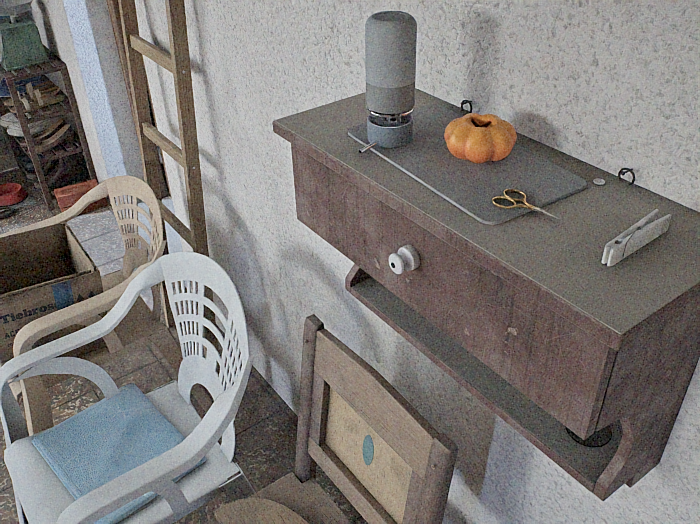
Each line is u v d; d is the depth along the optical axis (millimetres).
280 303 2059
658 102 806
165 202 3525
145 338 2049
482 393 1080
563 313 691
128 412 1784
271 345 2268
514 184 873
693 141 788
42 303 1818
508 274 739
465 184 876
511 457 1340
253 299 2247
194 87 1991
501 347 830
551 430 1013
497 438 1356
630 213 816
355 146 985
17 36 3085
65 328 1896
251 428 2274
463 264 832
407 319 1231
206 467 1656
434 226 818
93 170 3526
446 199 853
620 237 735
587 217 811
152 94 2328
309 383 1409
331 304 1764
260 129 1729
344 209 1024
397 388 1632
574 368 737
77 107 3326
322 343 1333
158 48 1955
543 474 1272
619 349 649
